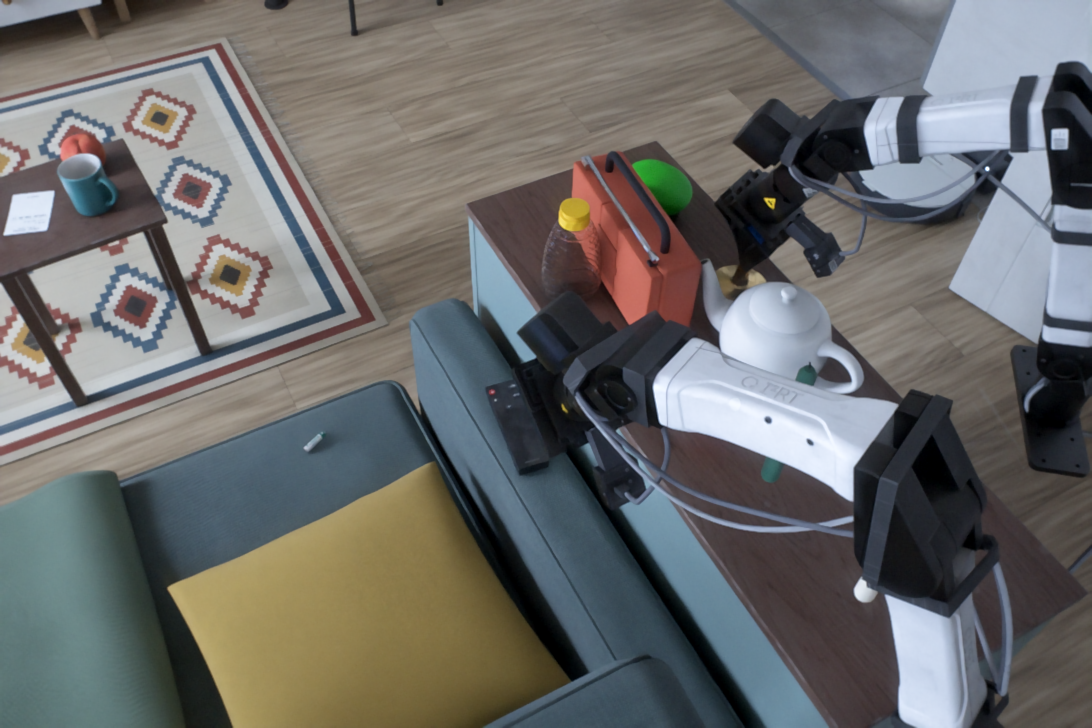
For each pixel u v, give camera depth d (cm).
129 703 123.4
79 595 132.9
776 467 102.3
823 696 98.5
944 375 224.2
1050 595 106.2
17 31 308.5
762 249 122.6
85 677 125.9
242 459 154.1
